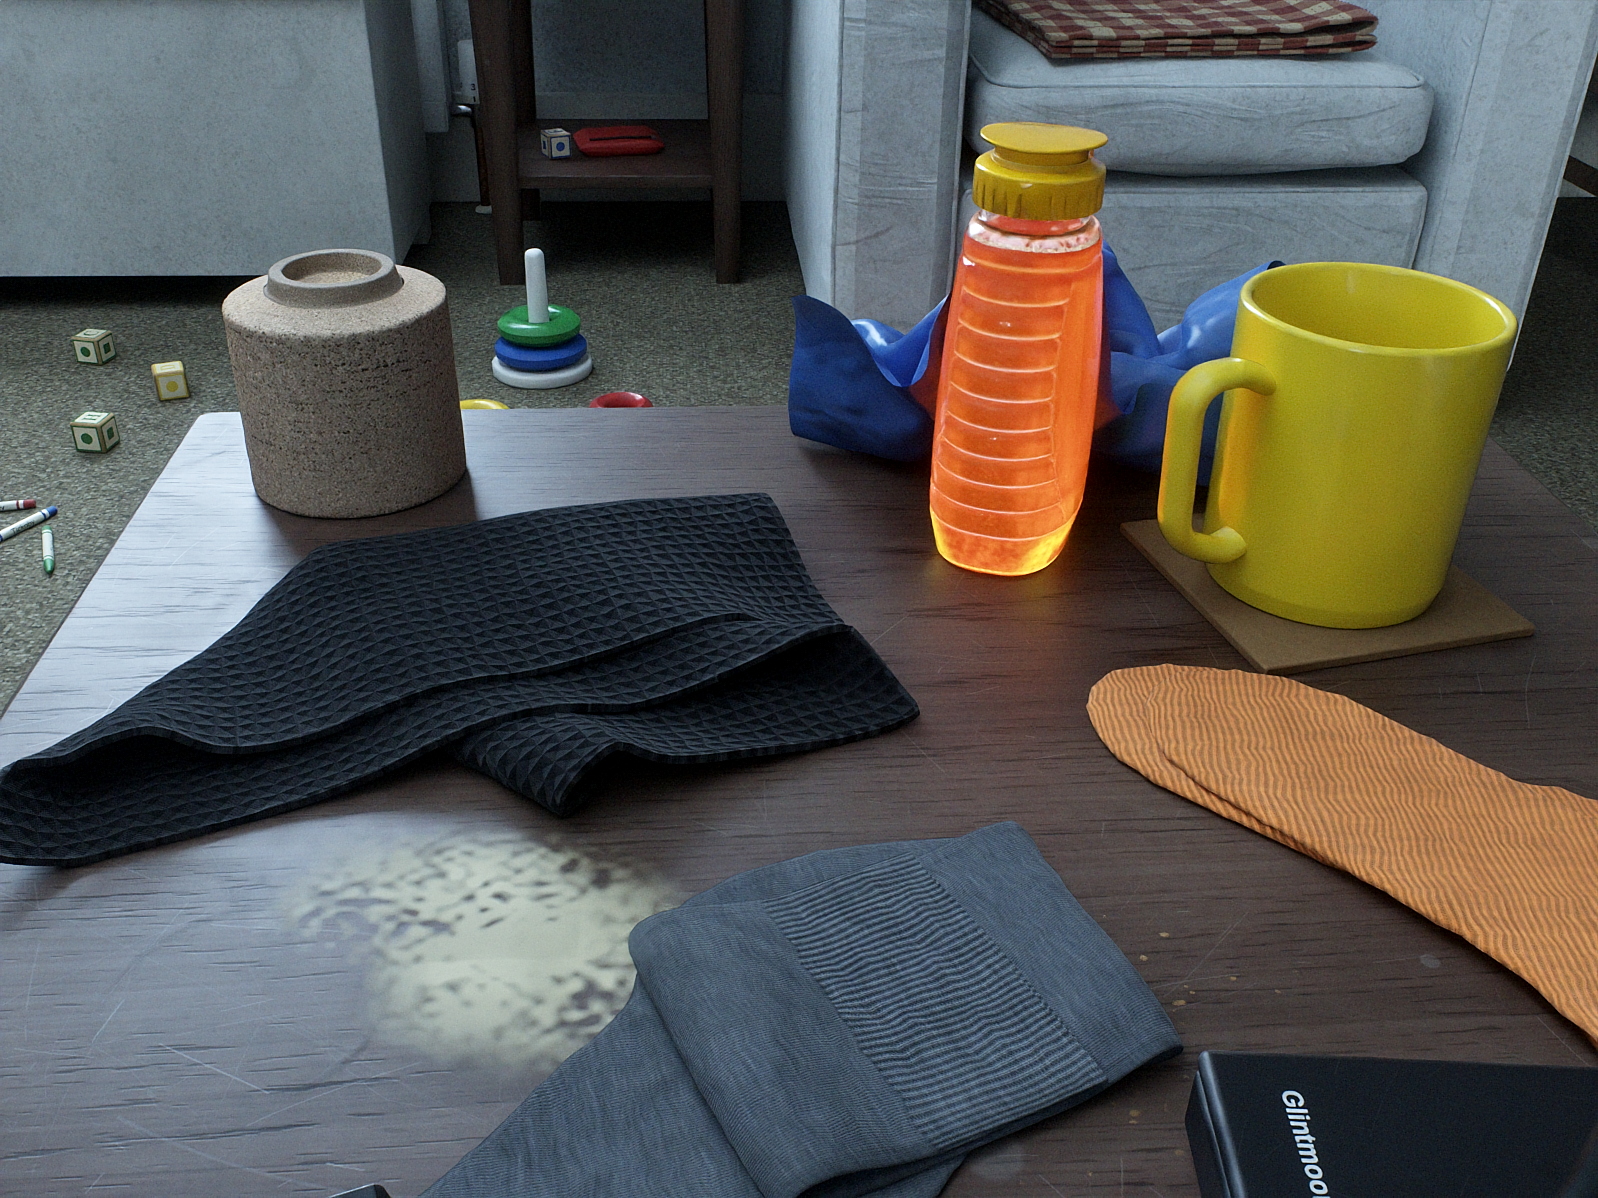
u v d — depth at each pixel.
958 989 0.347
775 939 0.356
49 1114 0.321
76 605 0.497
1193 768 0.423
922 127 1.527
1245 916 0.380
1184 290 1.658
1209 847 0.402
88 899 0.378
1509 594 0.520
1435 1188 0.283
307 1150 0.314
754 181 2.457
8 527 1.459
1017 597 0.513
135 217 1.921
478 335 1.940
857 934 0.361
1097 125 1.544
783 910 0.367
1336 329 0.518
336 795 0.415
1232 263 1.646
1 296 2.028
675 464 0.596
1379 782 0.418
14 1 1.784
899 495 0.577
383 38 1.927
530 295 1.782
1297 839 0.398
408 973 0.357
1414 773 0.421
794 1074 0.315
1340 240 1.642
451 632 0.454
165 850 0.394
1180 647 0.487
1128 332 0.607
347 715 0.428
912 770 0.429
